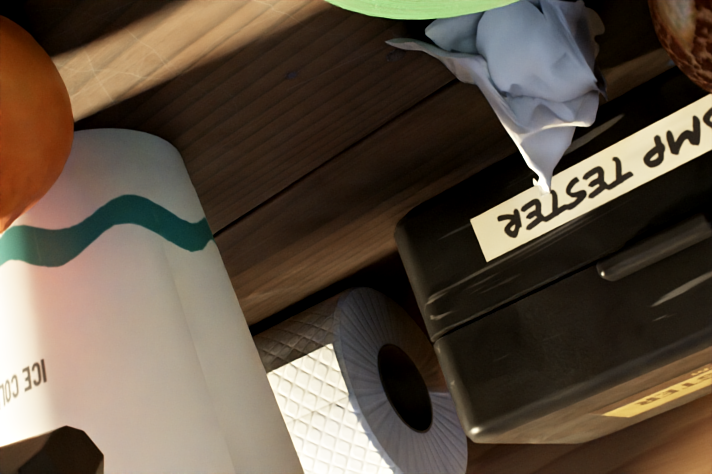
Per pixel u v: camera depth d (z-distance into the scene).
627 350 0.352
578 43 0.304
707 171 0.349
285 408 0.428
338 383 0.418
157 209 0.283
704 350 0.346
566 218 0.373
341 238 0.420
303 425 0.424
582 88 0.296
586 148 0.374
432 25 0.284
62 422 0.247
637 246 0.346
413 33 0.295
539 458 0.597
